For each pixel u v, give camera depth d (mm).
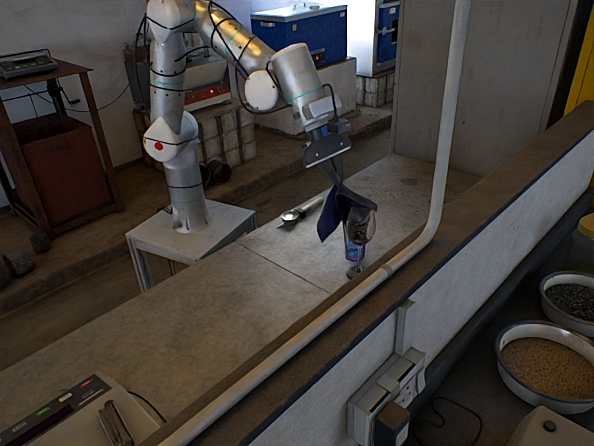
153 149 1540
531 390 903
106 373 1065
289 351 613
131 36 3615
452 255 824
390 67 4986
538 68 1555
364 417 701
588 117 1329
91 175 3079
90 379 971
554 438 785
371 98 4947
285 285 1300
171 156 1541
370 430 710
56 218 3007
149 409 976
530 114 1630
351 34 4765
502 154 1756
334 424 713
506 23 1566
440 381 977
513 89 1635
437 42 1752
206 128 3514
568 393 936
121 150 3865
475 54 1675
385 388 726
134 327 1187
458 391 976
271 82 1179
